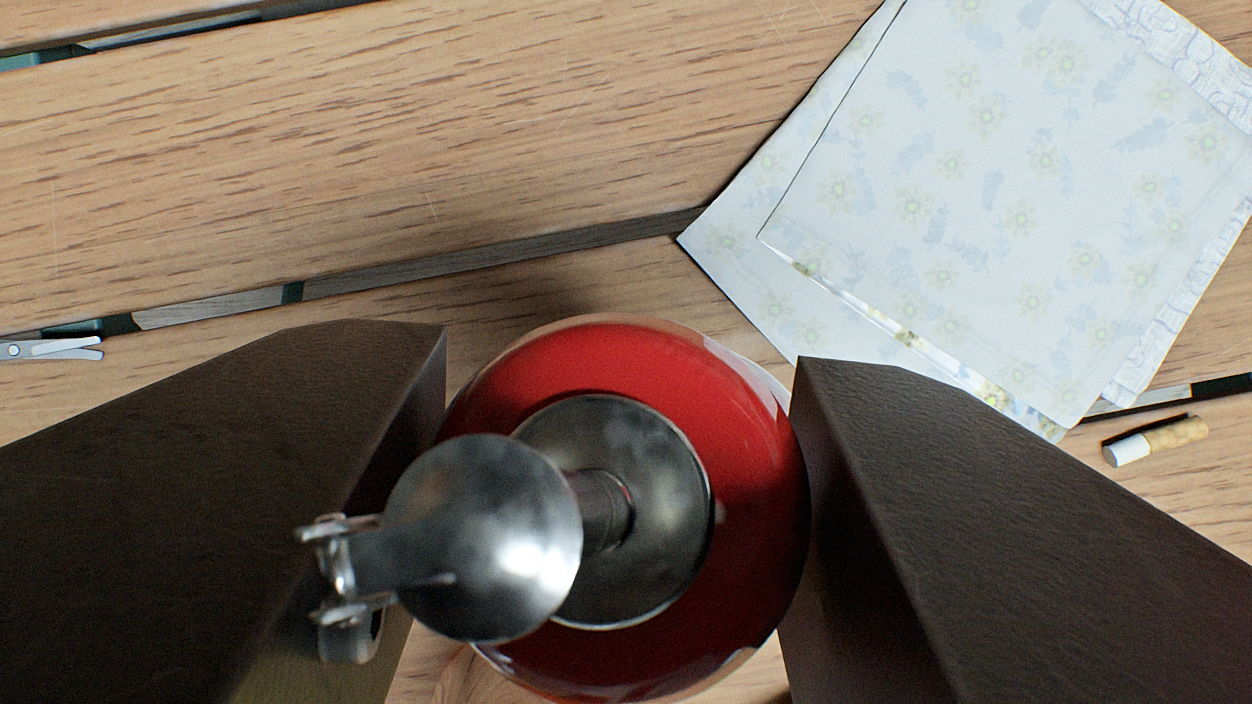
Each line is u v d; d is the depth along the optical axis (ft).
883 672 0.195
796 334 0.948
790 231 0.912
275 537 0.185
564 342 0.262
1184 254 0.934
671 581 0.239
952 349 0.941
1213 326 0.971
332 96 0.918
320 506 0.197
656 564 0.240
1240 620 0.186
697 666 0.246
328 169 0.925
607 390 0.256
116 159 0.918
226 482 0.204
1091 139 0.918
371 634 0.194
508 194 0.934
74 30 0.905
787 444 0.259
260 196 0.926
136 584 0.168
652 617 0.247
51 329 0.974
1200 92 0.921
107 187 0.920
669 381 0.255
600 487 0.196
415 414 0.269
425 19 0.913
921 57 0.901
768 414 0.257
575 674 0.249
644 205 0.939
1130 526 0.219
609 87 0.925
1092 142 0.918
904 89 0.904
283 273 0.935
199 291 0.935
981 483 0.233
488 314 0.946
